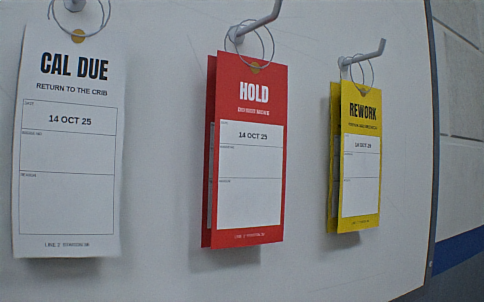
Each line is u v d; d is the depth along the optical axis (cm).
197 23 32.9
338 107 40.0
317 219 39.5
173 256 30.7
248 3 36.0
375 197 40.9
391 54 48.8
